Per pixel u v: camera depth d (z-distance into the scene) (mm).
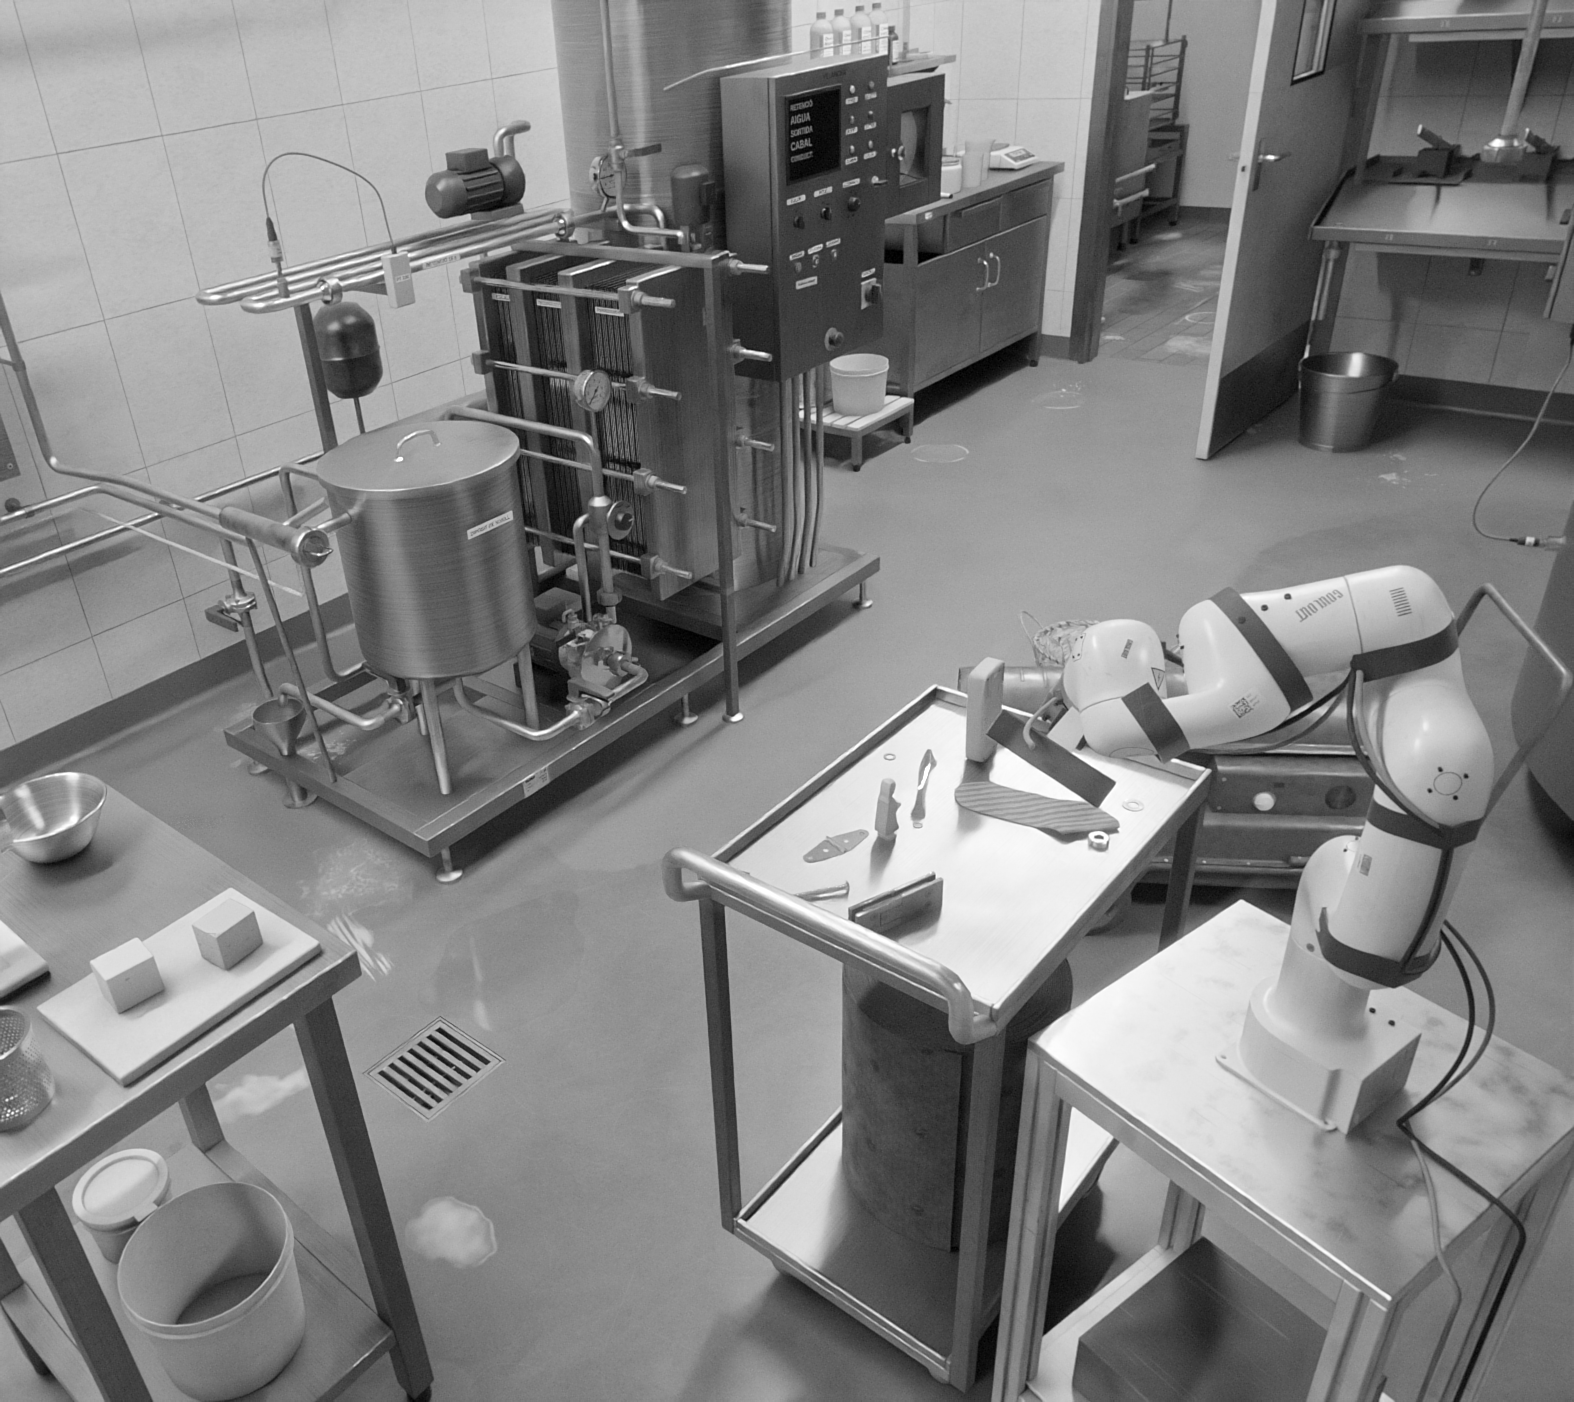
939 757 1835
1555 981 2447
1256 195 4427
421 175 3940
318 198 3708
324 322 3303
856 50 5107
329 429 3288
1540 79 4458
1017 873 1598
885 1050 1761
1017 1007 1418
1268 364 5031
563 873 3003
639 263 3161
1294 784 2488
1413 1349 1861
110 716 3706
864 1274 1872
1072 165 5647
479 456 2759
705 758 3375
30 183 3130
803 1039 2485
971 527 4506
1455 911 2634
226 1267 1885
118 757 3647
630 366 3050
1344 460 4733
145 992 1419
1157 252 7781
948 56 5439
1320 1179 1237
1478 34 4119
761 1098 2368
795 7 4949
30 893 1640
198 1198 1821
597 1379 1928
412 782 3118
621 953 2745
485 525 2742
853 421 5052
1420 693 1066
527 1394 1918
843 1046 1900
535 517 3539
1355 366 4867
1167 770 1755
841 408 5104
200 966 1464
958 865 1622
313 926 1533
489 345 3316
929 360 5317
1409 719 1048
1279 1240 1216
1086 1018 1442
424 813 2998
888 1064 1769
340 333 3298
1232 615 1115
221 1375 1700
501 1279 2089
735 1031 2519
